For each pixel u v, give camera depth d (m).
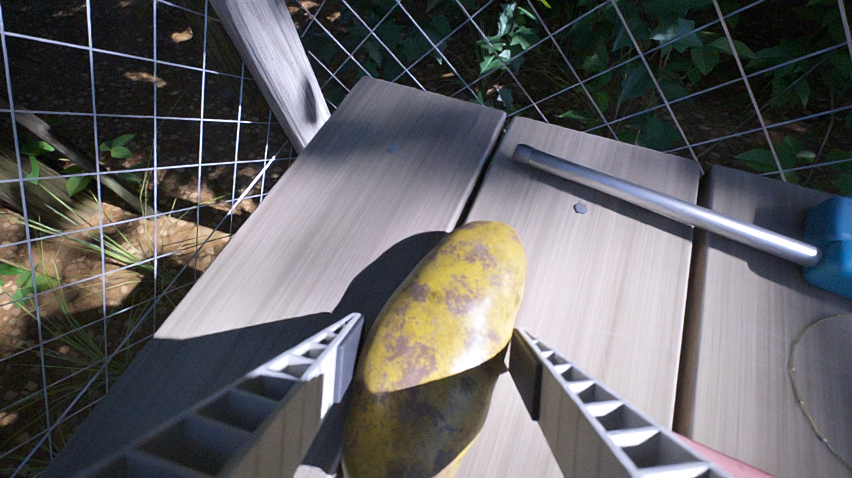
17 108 0.808
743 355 0.129
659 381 0.128
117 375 0.854
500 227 0.134
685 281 0.146
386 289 0.152
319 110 0.515
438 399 0.100
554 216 0.165
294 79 0.453
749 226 0.141
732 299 0.139
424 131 0.197
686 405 0.125
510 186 0.175
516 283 0.121
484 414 0.107
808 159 1.073
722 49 0.671
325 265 0.159
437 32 0.827
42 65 1.556
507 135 0.193
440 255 0.125
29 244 0.337
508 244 0.127
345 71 0.898
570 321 0.140
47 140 0.874
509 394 0.129
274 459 0.062
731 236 0.144
